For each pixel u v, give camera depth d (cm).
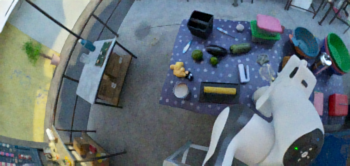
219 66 67.2
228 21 74.7
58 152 78.4
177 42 81.5
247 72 57.9
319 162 40.6
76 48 312.1
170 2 214.7
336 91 32.1
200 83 67.7
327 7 94.5
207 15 67.3
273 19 50.9
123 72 172.7
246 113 17.9
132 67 188.1
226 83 61.6
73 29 378.5
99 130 172.3
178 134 134.0
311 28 109.0
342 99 24.5
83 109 203.5
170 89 72.1
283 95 17.1
